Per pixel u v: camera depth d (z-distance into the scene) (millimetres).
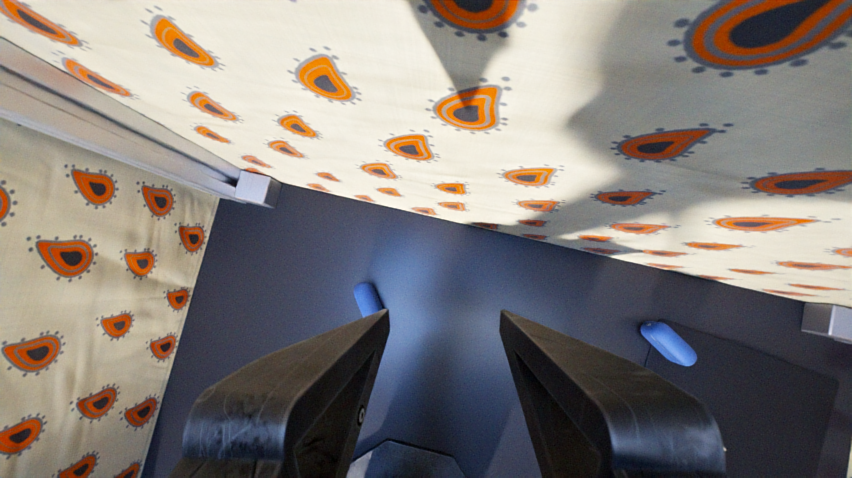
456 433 463
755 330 461
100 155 325
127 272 381
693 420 65
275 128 264
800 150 138
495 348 470
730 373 456
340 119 217
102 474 409
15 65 221
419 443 463
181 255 453
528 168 224
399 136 222
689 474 63
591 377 79
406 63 142
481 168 245
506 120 169
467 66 134
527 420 112
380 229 489
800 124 123
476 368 469
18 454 314
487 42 119
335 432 103
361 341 110
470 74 139
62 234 309
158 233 409
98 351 368
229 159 424
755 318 463
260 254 491
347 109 199
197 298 489
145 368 437
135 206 372
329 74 165
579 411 76
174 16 147
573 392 79
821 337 458
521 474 456
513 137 185
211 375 480
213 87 213
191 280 482
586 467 94
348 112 203
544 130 170
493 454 459
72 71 244
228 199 498
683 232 283
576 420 78
